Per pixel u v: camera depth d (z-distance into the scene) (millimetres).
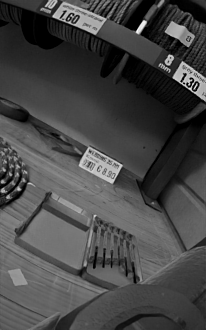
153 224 384
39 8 283
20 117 535
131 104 689
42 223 207
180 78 310
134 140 718
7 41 636
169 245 329
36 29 405
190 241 335
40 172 324
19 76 672
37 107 699
